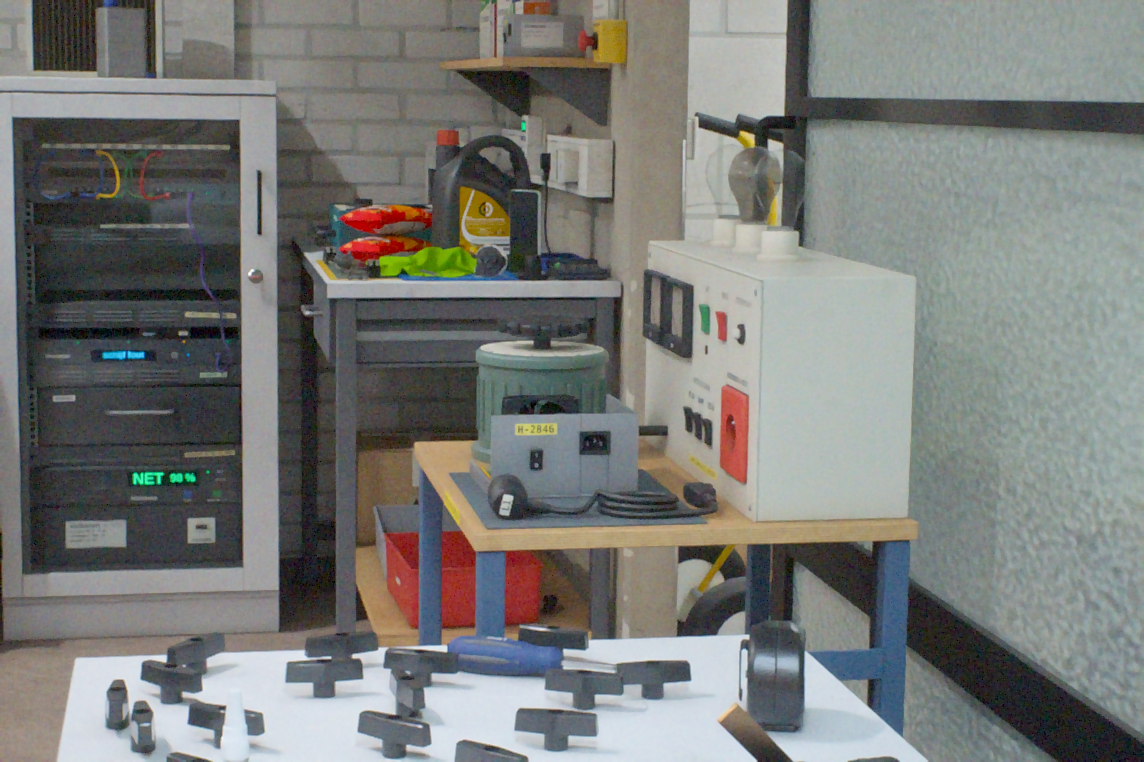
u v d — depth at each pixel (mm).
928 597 2217
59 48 4668
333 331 3918
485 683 1715
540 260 3975
